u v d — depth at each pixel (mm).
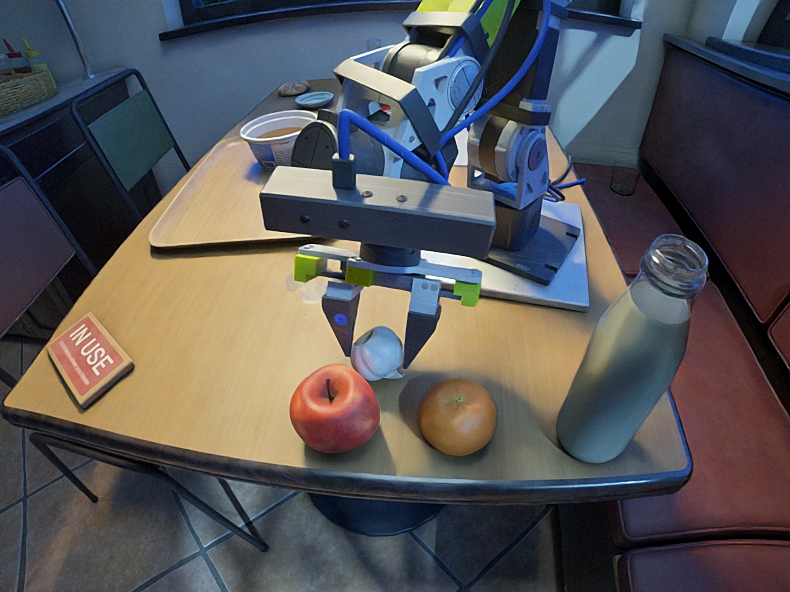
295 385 399
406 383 397
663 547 486
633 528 515
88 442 360
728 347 736
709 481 544
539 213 522
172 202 649
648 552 486
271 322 462
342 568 862
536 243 519
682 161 1026
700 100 913
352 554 888
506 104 407
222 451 345
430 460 338
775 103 661
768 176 683
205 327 459
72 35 1085
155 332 455
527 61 270
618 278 496
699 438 597
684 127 1003
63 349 419
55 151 1004
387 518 934
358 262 356
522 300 469
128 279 531
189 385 399
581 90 1225
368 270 357
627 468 316
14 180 672
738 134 776
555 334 434
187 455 342
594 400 277
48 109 952
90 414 367
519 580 819
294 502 988
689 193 990
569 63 1172
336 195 217
